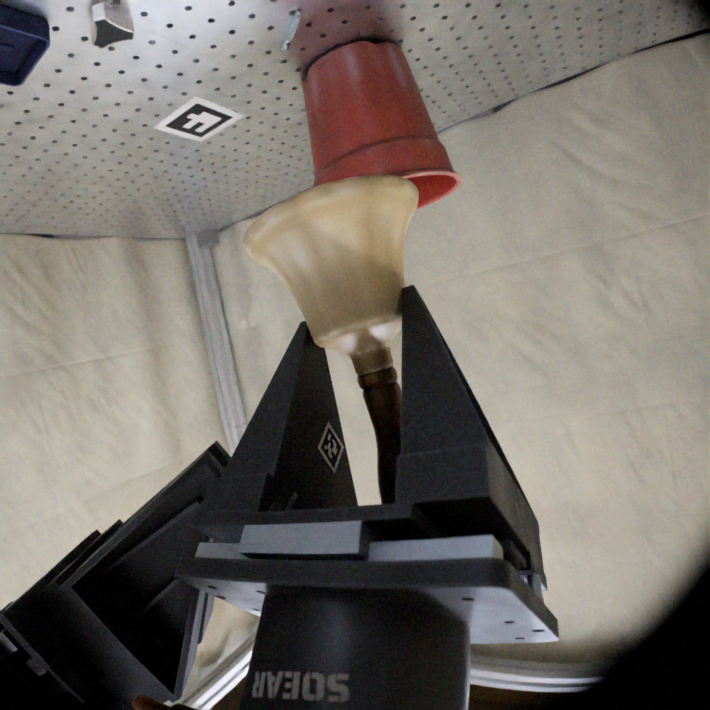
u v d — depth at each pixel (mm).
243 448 158
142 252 951
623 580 574
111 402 819
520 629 103
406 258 759
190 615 152
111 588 160
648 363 561
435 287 737
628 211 564
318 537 108
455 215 711
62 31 309
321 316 168
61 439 713
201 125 517
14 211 626
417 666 88
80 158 522
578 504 625
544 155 613
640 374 567
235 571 113
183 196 747
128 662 143
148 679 142
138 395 857
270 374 960
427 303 745
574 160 598
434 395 127
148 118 473
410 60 471
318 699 83
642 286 560
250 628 928
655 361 555
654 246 545
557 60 526
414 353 144
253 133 571
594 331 591
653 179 534
